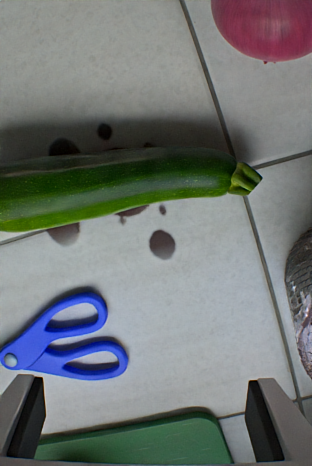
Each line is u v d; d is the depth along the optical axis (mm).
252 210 392
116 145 388
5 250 426
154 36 359
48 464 57
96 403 465
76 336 444
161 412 460
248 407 115
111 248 414
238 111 370
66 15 360
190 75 365
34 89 380
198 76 365
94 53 367
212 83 365
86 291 429
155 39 359
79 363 453
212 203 394
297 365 430
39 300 437
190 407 455
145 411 462
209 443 453
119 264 418
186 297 421
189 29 355
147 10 353
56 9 359
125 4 353
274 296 412
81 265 422
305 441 90
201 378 444
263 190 386
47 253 422
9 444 91
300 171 378
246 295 415
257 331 424
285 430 94
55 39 366
